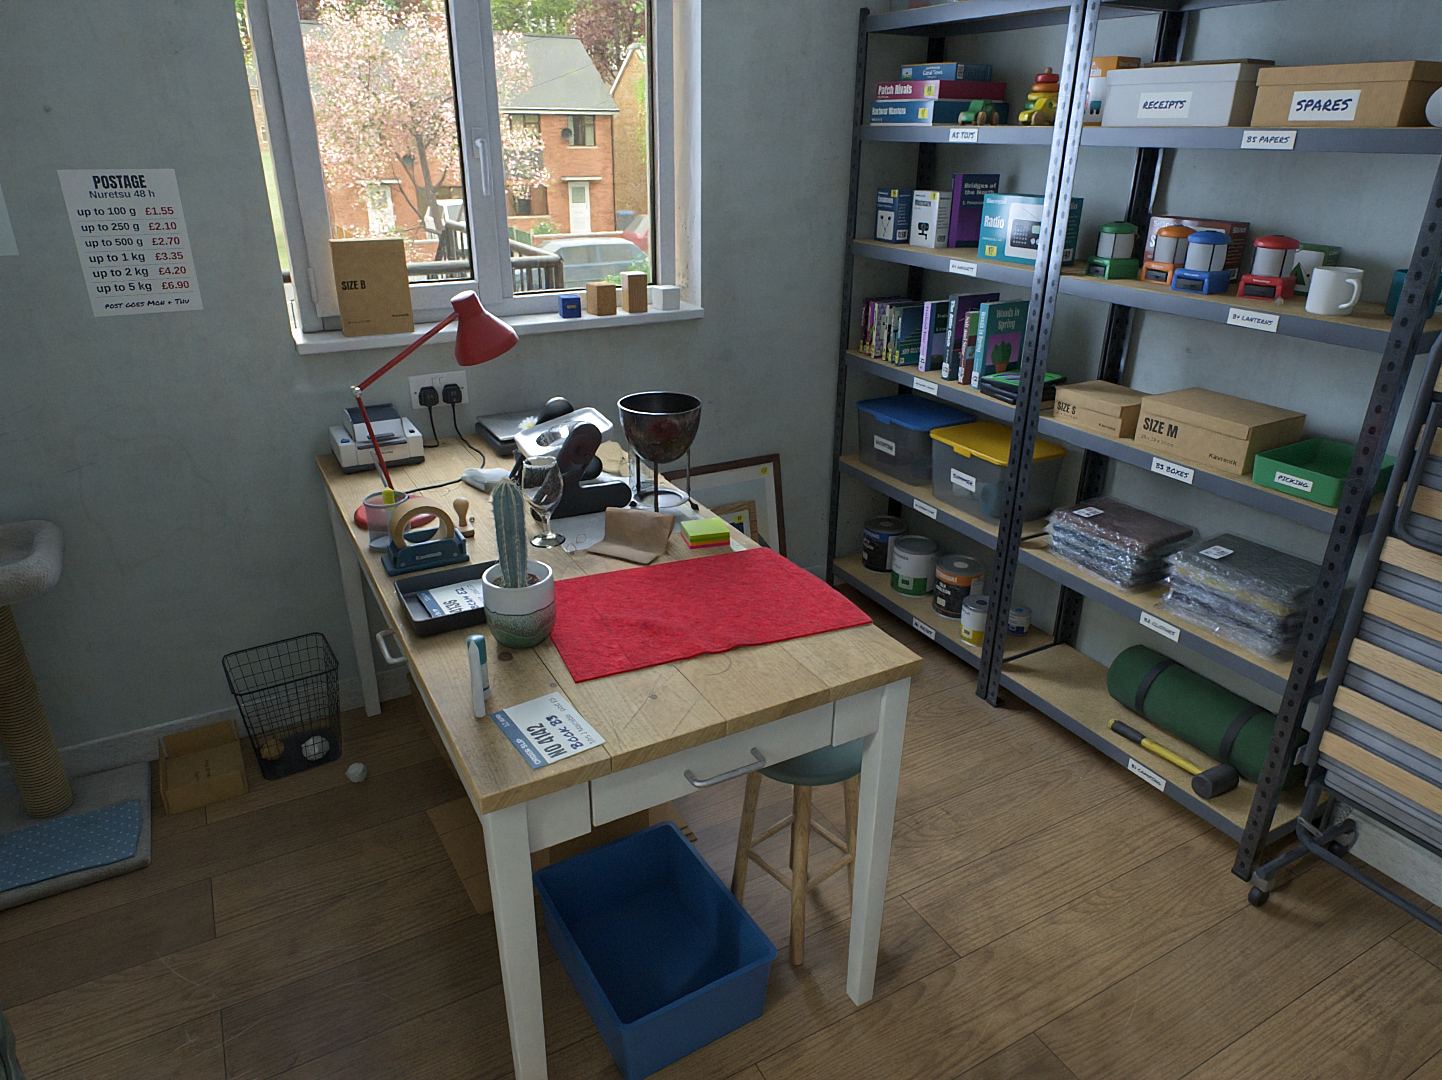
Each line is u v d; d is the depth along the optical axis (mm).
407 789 2313
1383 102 1576
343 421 2354
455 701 1341
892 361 2827
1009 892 2019
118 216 1982
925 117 2485
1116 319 2385
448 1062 1640
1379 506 1779
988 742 2515
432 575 1646
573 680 1394
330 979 1796
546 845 1251
